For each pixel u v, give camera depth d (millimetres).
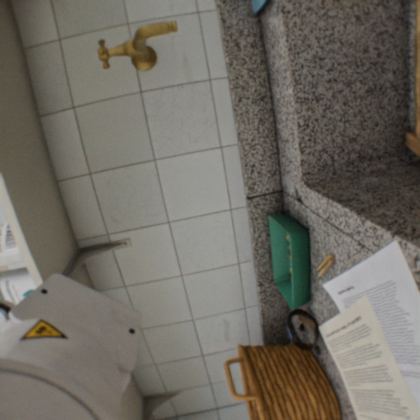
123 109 563
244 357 592
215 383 845
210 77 568
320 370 550
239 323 773
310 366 567
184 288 714
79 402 77
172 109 578
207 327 763
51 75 519
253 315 771
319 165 508
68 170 585
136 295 702
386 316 311
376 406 352
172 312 732
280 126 559
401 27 438
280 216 604
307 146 495
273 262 665
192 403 865
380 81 467
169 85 561
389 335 307
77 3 483
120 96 556
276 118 570
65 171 585
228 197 654
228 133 609
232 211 665
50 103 536
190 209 650
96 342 120
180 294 717
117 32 513
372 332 345
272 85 546
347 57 449
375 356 343
